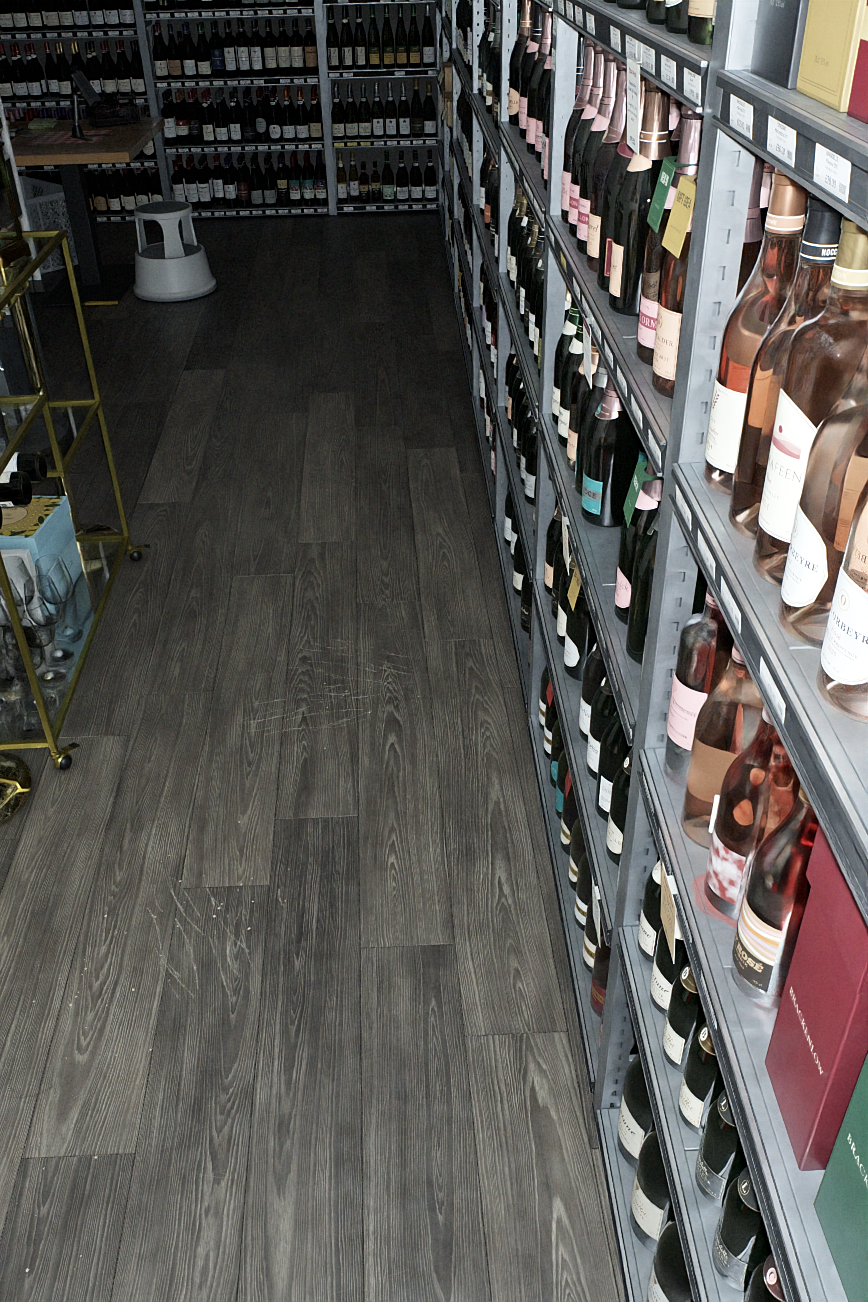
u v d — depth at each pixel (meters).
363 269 6.042
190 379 4.711
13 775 2.546
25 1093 1.900
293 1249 1.672
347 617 3.134
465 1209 1.718
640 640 1.444
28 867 2.347
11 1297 1.621
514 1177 1.759
